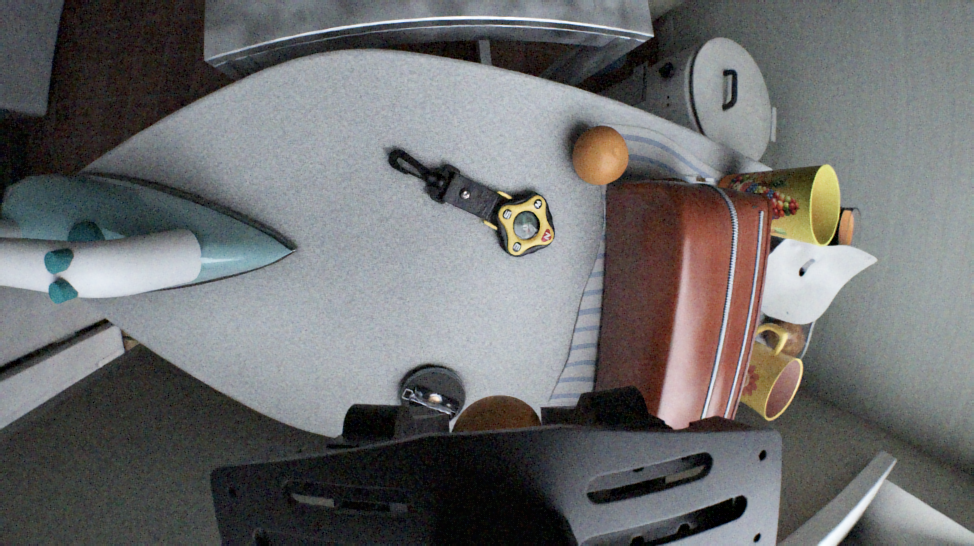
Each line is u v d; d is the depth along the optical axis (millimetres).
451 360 298
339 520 56
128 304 210
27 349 470
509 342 308
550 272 304
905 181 381
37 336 510
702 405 243
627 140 295
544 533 50
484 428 142
